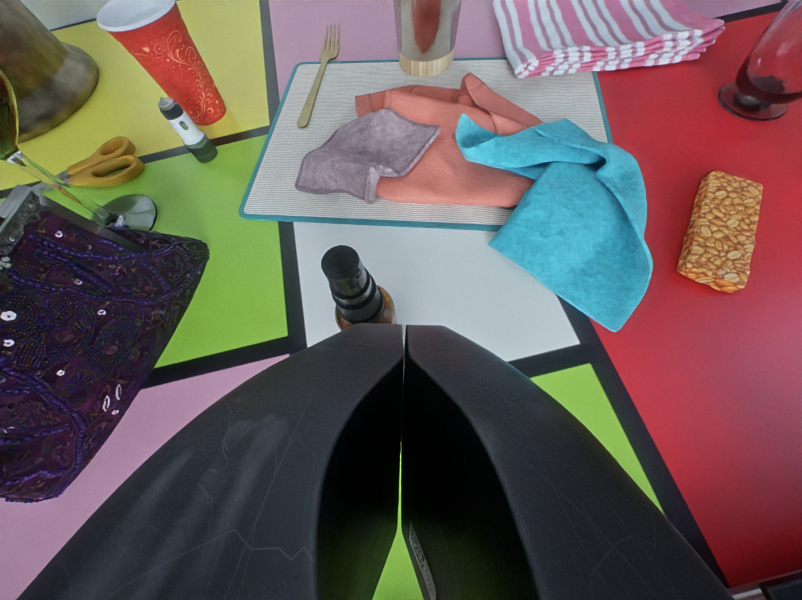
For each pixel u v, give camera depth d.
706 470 0.191
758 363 0.212
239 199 0.318
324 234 0.290
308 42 0.424
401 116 0.322
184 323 0.265
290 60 0.410
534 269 0.247
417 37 0.327
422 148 0.296
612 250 0.254
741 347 0.217
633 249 0.249
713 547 0.176
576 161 0.271
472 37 0.394
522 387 0.050
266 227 0.300
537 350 0.229
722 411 0.203
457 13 0.320
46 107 0.381
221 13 0.480
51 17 0.500
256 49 0.429
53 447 0.199
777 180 0.269
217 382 0.242
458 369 0.057
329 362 0.059
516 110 0.308
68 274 0.191
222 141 0.357
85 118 0.400
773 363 0.211
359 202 0.299
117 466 0.223
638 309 0.235
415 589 0.181
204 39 0.453
